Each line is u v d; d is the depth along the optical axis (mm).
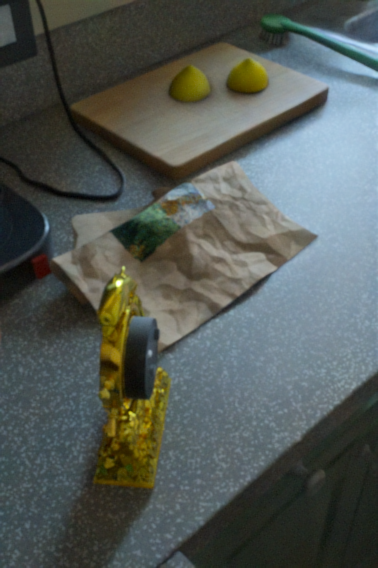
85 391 613
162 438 574
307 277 716
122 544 507
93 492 539
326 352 640
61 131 948
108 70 1038
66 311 688
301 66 1077
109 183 852
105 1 999
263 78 969
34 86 963
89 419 590
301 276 718
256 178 852
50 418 592
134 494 536
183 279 700
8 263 678
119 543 507
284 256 739
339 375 619
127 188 843
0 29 551
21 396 610
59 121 968
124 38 1029
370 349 641
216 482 543
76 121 958
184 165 844
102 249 713
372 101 989
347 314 675
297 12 1237
